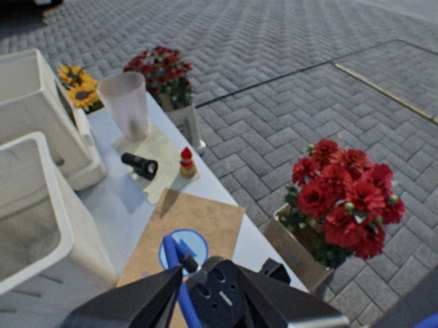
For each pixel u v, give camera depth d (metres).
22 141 0.335
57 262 0.219
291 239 0.683
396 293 0.845
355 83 1.881
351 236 0.443
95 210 0.512
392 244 0.975
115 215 0.505
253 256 0.450
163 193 0.539
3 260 0.363
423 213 1.072
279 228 0.711
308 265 0.664
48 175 0.290
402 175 1.231
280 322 0.066
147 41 2.433
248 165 1.279
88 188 0.551
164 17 3.010
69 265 0.255
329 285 0.876
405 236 0.997
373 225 0.473
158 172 0.581
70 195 0.383
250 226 0.492
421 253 0.942
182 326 0.368
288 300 0.077
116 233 0.478
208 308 0.157
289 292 0.085
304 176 0.573
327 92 1.760
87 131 0.576
